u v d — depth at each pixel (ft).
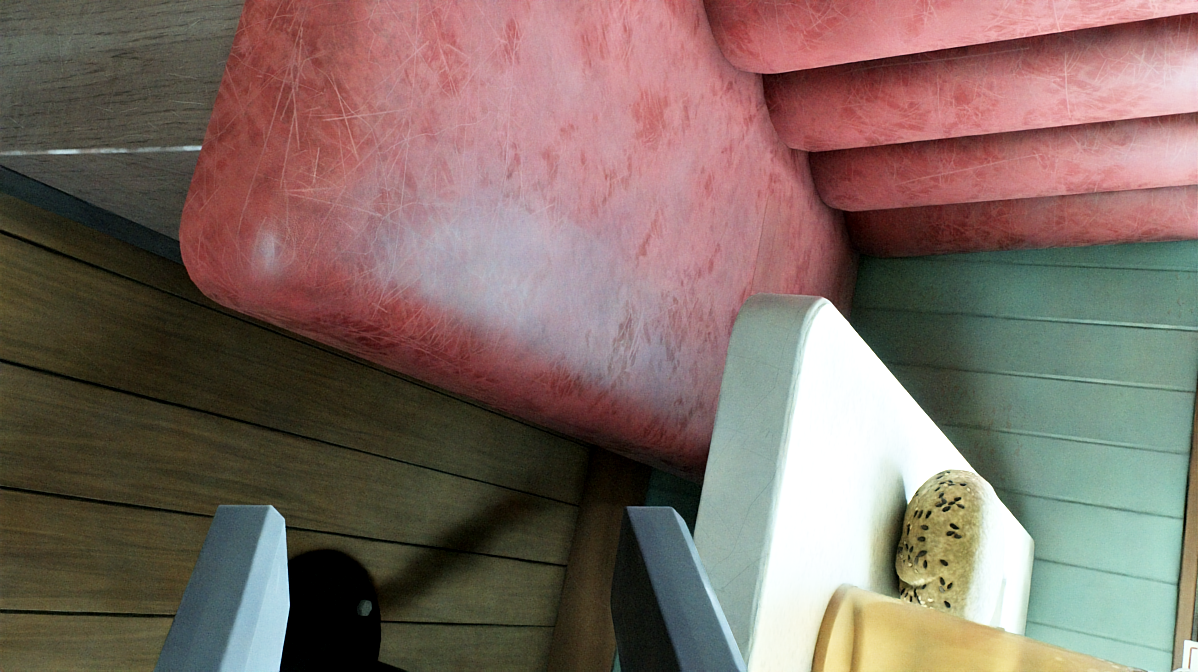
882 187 4.159
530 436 5.255
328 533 4.009
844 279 4.820
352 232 1.903
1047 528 4.581
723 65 3.317
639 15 2.766
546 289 2.494
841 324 1.380
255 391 3.608
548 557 5.525
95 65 2.256
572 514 5.719
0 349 2.794
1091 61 3.146
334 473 3.997
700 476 3.804
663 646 0.392
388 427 4.261
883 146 4.040
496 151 2.237
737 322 1.300
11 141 2.348
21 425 2.865
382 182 1.948
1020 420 4.762
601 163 2.653
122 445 3.155
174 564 3.366
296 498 3.828
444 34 2.065
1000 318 4.936
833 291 4.661
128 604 3.224
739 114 3.465
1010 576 3.650
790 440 1.227
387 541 4.331
